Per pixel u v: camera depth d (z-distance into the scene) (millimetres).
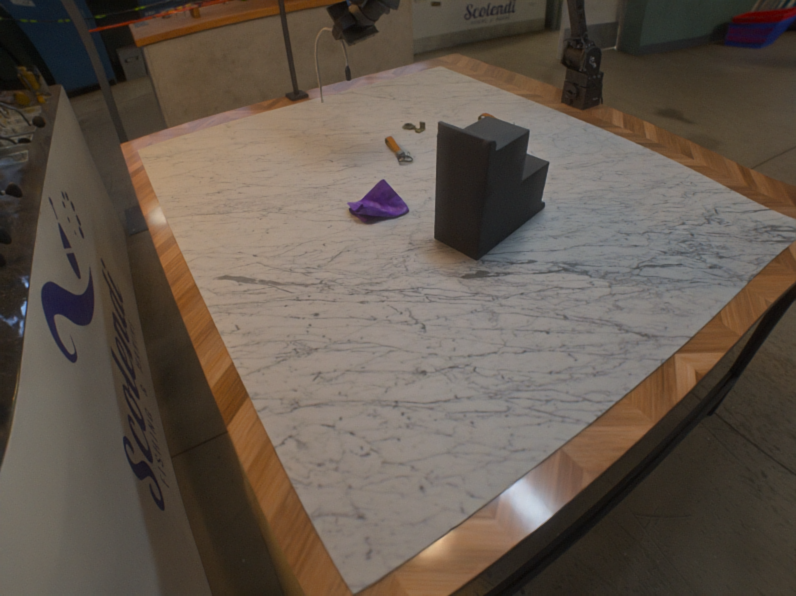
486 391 614
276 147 1229
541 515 491
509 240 867
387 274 808
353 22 932
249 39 2324
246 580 1112
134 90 4323
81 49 4200
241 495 1297
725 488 1213
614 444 549
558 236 869
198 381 1616
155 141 1319
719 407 1417
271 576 1122
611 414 581
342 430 580
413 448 557
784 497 1197
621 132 1215
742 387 1465
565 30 4096
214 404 1540
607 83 3760
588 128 1232
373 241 886
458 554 465
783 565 1094
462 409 595
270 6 2298
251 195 1040
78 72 4292
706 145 2862
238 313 750
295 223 946
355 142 1231
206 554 1163
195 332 726
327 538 481
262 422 594
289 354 679
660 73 4007
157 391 1588
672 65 4223
